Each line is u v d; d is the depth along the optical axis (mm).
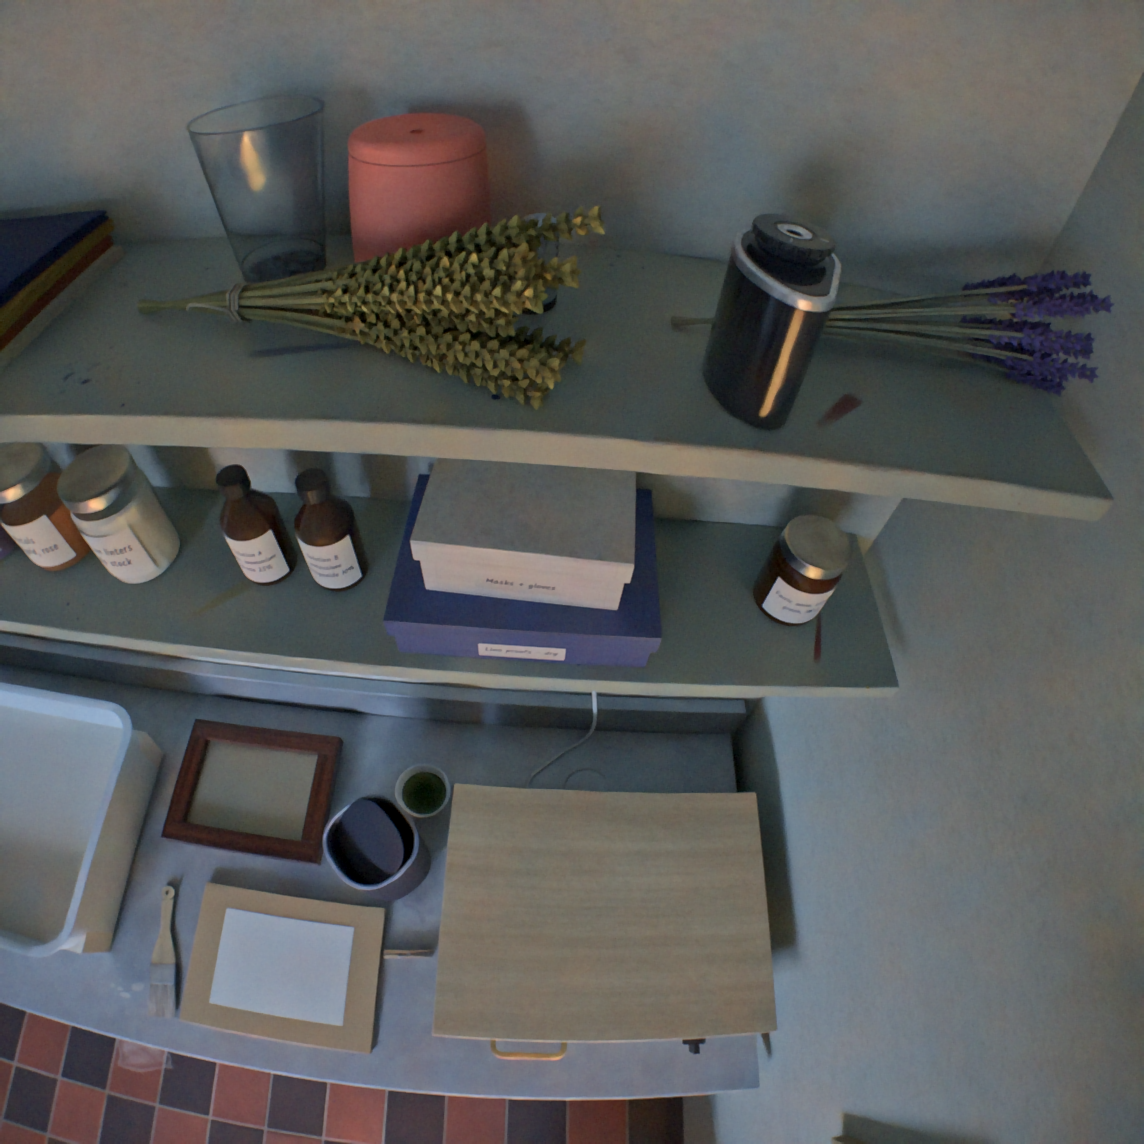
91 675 991
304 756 961
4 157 329
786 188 395
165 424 284
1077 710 376
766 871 929
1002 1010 382
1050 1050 324
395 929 834
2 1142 912
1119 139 323
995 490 323
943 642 555
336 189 391
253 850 840
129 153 347
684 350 356
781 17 303
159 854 836
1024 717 431
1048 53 295
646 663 557
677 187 398
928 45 306
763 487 640
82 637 514
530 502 497
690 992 695
